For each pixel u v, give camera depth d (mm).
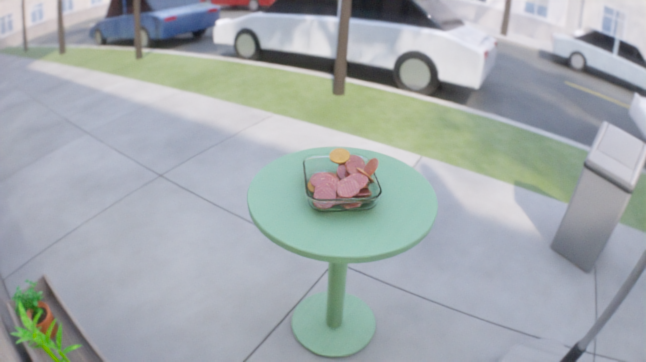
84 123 3301
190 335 1388
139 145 2874
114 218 2012
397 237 960
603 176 1550
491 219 2214
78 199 2139
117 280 1588
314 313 1544
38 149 2764
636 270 746
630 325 1351
